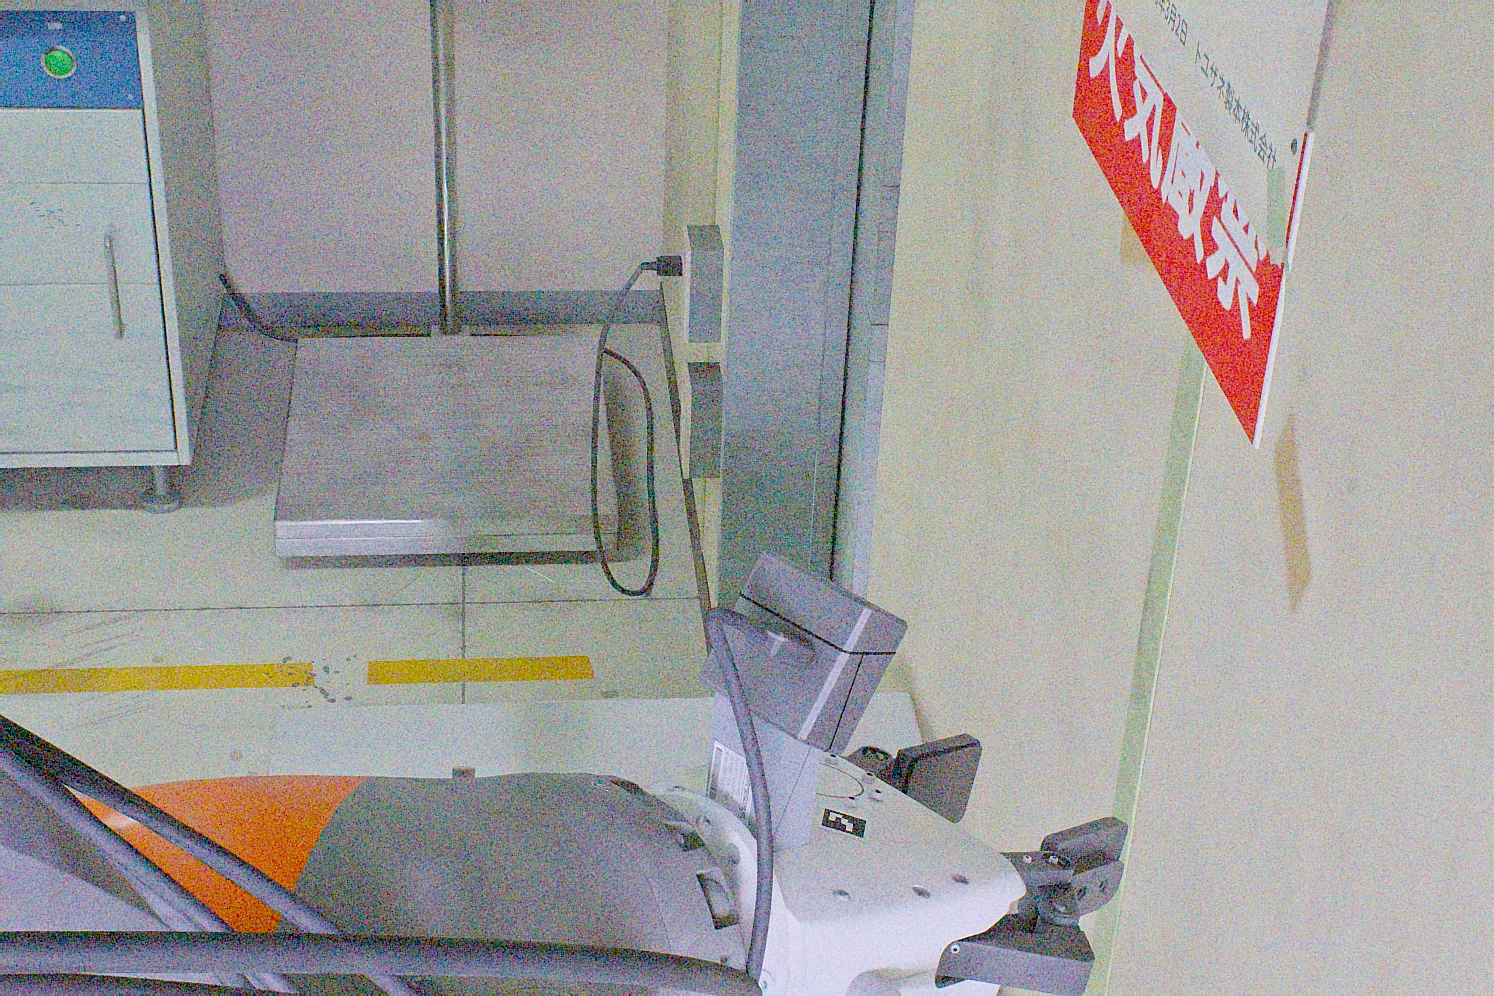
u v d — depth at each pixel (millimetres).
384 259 3698
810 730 647
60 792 416
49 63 2887
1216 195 881
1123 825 772
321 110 3561
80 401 3136
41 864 427
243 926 515
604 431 3345
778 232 2541
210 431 3458
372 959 241
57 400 3132
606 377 3644
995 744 1299
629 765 1417
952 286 1398
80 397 3133
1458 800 675
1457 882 677
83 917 431
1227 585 883
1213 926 908
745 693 660
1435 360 686
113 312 3029
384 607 3095
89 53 2893
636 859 606
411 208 3657
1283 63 803
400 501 3166
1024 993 1238
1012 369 1241
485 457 3271
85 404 3139
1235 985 883
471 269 3721
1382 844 733
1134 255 1000
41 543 3190
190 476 3350
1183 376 928
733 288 2570
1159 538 965
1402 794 716
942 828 724
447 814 573
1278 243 810
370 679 2959
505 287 3743
